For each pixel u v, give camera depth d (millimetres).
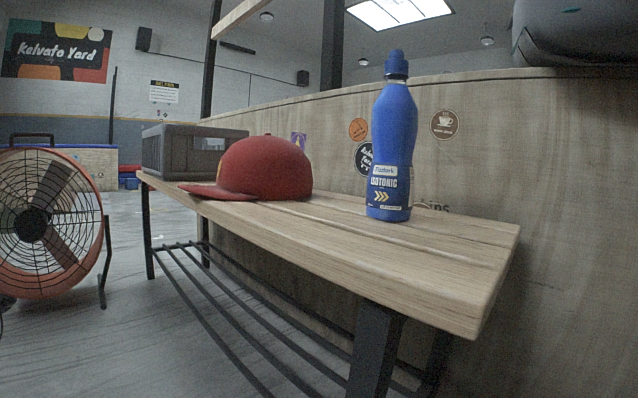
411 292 164
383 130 332
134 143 4539
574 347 278
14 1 2550
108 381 457
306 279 741
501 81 365
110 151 2990
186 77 5041
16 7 2605
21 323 535
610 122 249
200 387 507
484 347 391
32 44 2962
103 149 2924
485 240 261
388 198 334
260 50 6137
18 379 360
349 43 6397
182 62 4924
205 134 700
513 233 297
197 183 655
